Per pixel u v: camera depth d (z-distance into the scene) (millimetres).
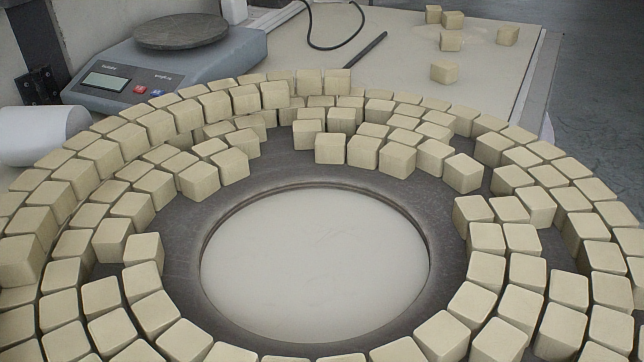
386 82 742
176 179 513
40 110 557
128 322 359
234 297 421
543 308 381
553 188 473
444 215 479
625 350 330
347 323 397
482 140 539
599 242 410
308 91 631
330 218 499
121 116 558
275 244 472
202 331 351
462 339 339
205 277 441
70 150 501
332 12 1003
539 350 350
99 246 429
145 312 366
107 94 664
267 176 539
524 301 364
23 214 422
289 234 482
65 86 735
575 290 371
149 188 487
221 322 386
